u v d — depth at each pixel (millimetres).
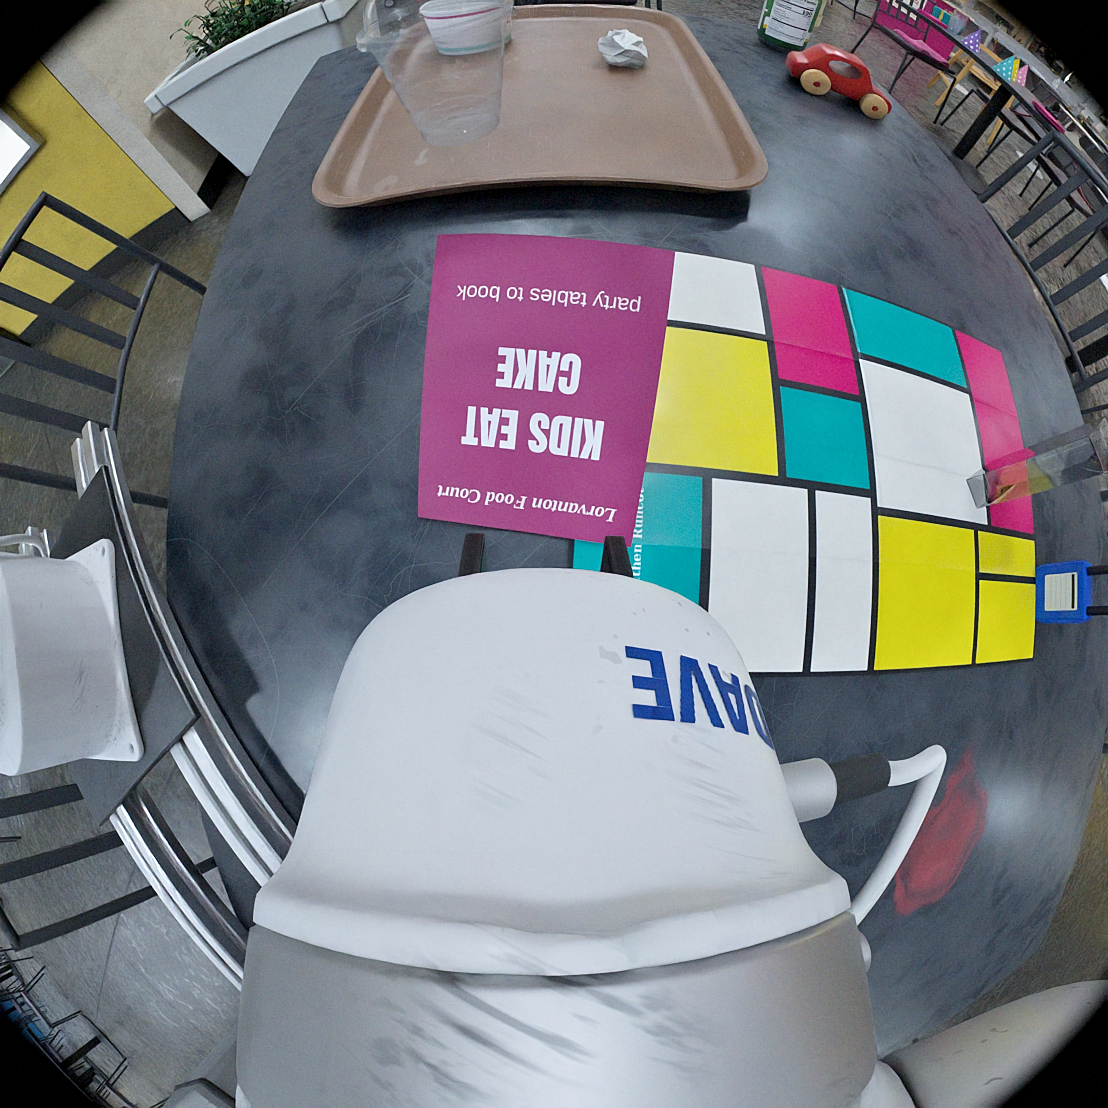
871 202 220
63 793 279
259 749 201
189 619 210
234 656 206
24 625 108
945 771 181
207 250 1118
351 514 210
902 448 201
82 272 322
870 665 191
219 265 237
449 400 184
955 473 198
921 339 207
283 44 593
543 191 227
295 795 197
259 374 222
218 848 195
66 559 176
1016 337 205
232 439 219
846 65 251
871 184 223
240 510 214
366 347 220
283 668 204
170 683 169
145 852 166
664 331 163
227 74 610
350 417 216
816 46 189
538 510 198
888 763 61
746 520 201
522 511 200
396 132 239
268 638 206
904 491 199
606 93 236
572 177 204
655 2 1264
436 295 167
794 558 199
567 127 231
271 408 219
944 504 197
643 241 220
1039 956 620
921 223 218
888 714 188
